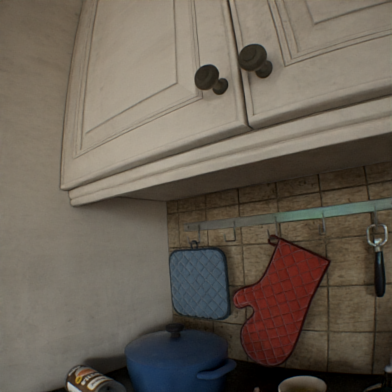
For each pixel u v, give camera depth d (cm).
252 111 30.0
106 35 53.8
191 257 72.1
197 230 75.7
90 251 62.3
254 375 55.2
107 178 50.2
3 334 42.6
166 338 53.3
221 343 52.7
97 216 65.3
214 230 73.0
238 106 31.1
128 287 69.0
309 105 25.9
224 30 33.8
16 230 49.2
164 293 78.4
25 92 53.4
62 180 58.1
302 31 27.5
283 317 54.3
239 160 33.8
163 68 40.3
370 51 22.0
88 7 64.4
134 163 42.9
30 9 54.0
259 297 58.3
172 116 37.9
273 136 30.7
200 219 76.2
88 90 55.1
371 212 49.5
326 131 27.4
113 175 49.0
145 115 43.4
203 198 76.2
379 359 43.9
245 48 27.3
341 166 51.5
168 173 41.0
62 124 60.6
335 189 54.8
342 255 52.3
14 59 51.2
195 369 44.2
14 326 44.8
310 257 52.4
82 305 57.9
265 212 64.4
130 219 73.2
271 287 56.8
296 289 53.3
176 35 40.0
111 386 42.0
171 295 75.7
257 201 66.2
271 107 28.9
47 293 52.1
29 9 53.8
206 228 73.8
